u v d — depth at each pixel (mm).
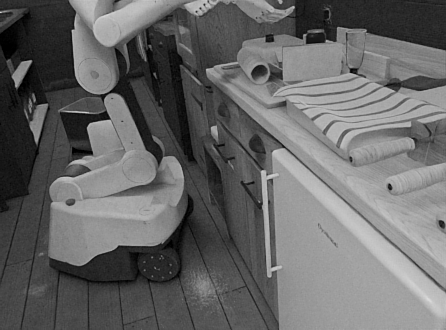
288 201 927
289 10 1112
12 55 3481
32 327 1582
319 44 1161
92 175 1664
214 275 1753
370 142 775
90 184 1686
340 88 1000
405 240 575
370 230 661
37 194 2535
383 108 873
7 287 1799
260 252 1425
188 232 2045
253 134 1193
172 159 1972
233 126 1388
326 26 1743
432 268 533
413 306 551
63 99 4367
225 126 1496
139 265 1692
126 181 1671
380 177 715
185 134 2663
